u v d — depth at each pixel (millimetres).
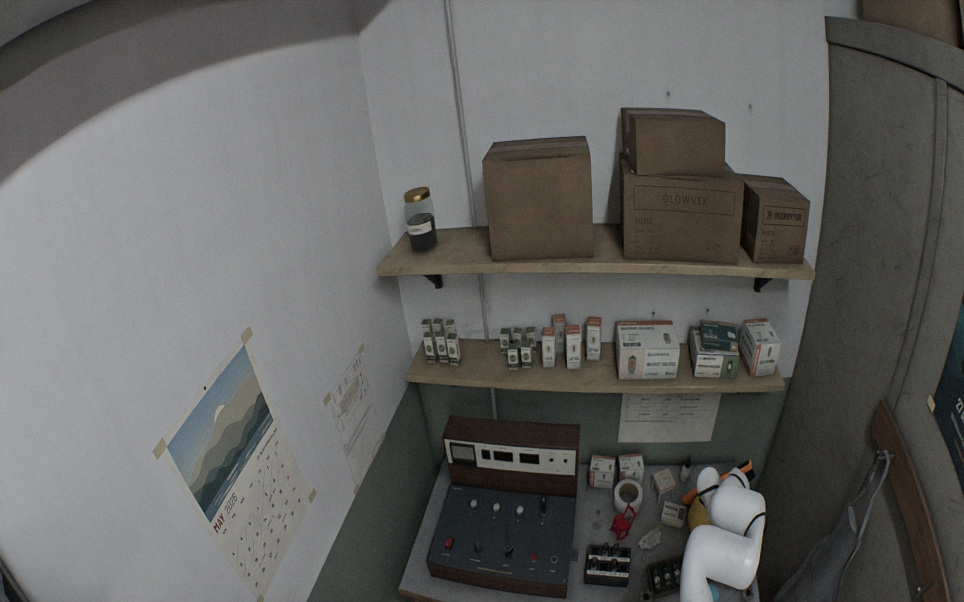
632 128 867
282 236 879
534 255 1050
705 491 920
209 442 651
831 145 762
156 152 511
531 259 1056
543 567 1184
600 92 1017
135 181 473
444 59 1103
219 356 692
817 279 937
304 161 942
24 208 247
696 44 861
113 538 396
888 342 520
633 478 1420
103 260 419
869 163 563
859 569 502
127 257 469
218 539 644
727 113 906
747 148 921
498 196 1006
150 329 524
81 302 376
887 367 520
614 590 1137
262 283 818
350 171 1152
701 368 1086
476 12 1018
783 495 1094
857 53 510
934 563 187
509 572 1194
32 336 275
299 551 902
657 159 851
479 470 1446
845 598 531
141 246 499
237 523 704
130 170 459
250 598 709
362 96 1189
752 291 1084
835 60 637
